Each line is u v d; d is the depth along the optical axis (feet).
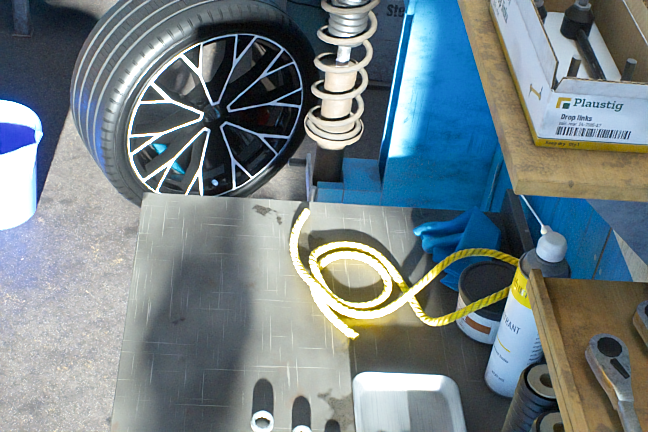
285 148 9.812
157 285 4.838
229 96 9.246
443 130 6.034
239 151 9.907
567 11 3.615
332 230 5.280
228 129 10.137
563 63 3.505
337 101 5.940
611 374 3.335
